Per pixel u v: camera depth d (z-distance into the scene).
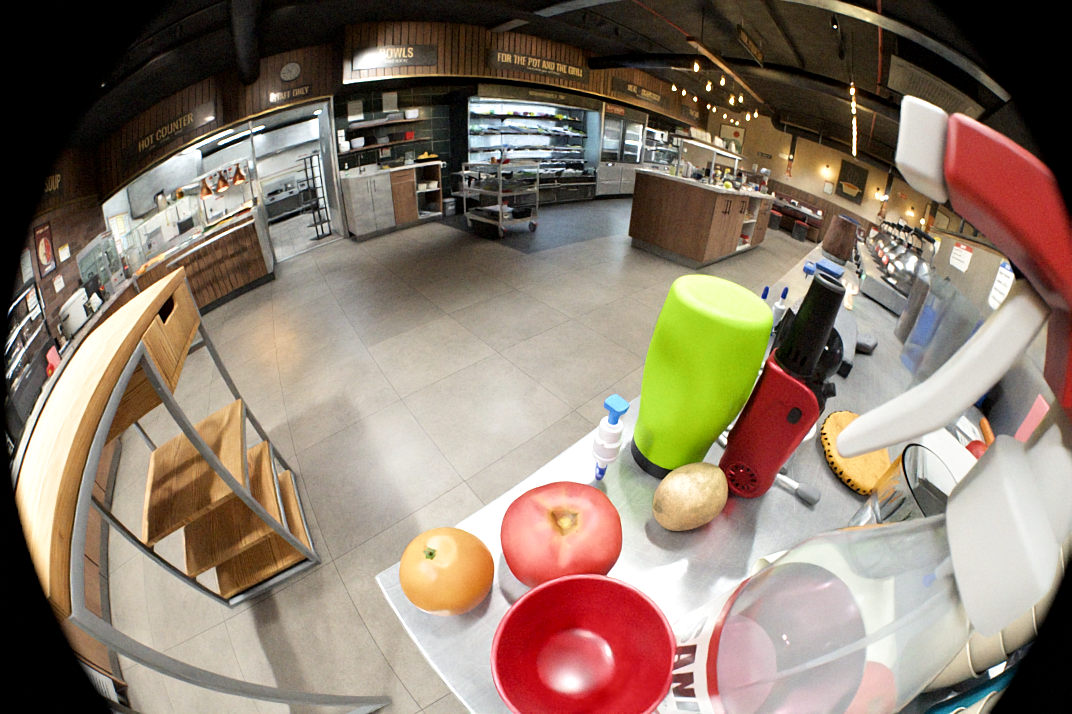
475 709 0.116
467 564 0.141
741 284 2.991
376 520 1.073
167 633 0.412
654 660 0.103
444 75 2.880
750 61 2.340
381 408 1.506
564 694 0.119
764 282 3.151
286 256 3.596
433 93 3.456
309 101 2.403
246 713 0.371
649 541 0.198
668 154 7.684
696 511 0.176
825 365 0.292
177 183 2.054
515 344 1.945
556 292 2.496
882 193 4.340
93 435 0.123
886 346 0.442
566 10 2.092
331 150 3.089
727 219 2.976
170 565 0.442
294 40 1.479
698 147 7.554
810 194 5.921
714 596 0.166
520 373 1.745
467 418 1.490
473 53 2.868
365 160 3.488
